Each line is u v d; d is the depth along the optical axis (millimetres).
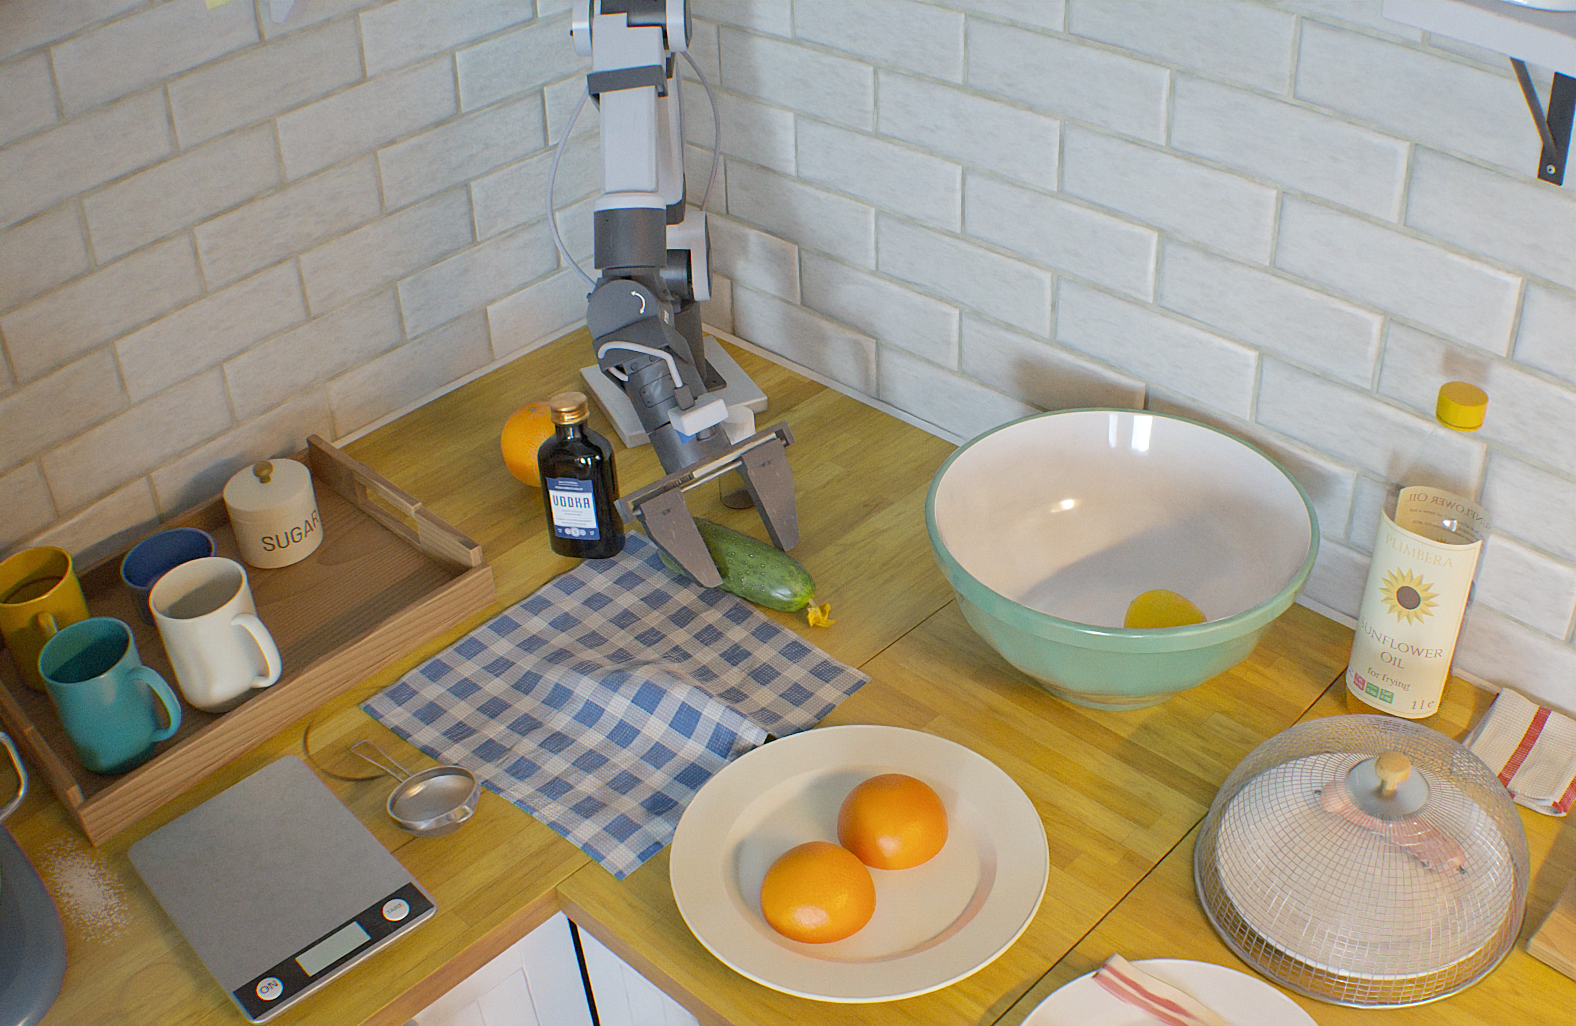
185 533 1278
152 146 1190
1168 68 1151
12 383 1171
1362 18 1020
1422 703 1145
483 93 1447
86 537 1284
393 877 1018
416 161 1420
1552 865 1056
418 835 1048
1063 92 1221
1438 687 1140
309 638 1232
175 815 1075
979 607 1098
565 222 1599
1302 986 978
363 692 1194
